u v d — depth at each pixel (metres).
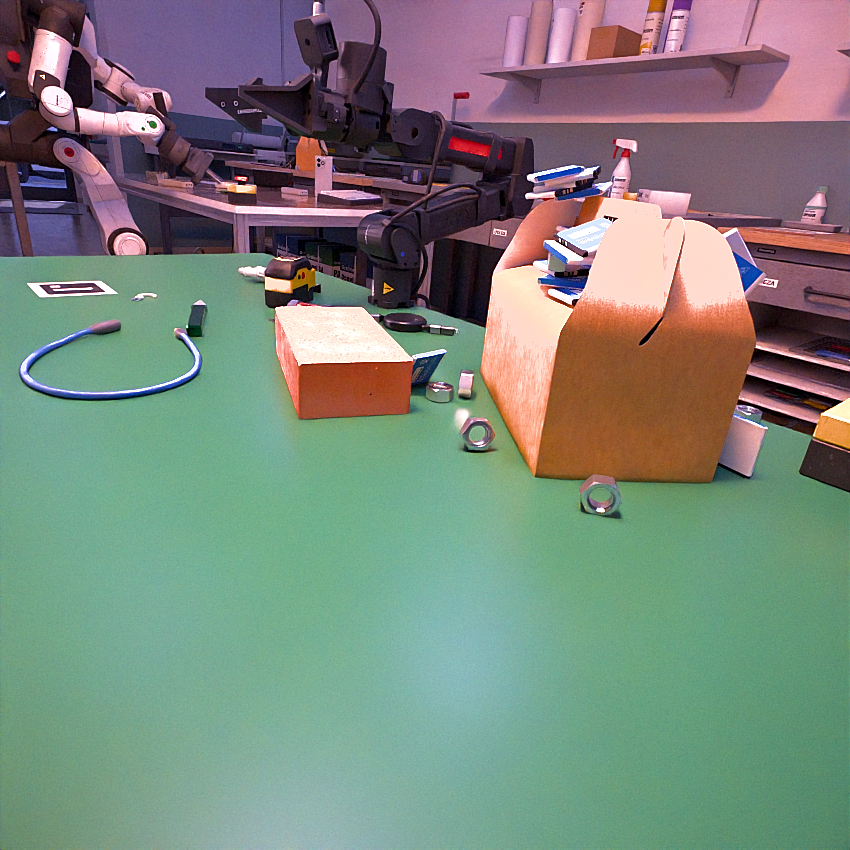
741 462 0.463
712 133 2.335
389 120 0.795
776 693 0.266
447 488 0.409
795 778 0.229
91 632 0.265
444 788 0.212
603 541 0.365
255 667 0.254
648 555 0.355
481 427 0.513
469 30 3.135
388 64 3.656
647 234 0.399
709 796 0.219
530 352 0.454
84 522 0.340
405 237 0.856
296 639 0.270
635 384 0.411
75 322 0.700
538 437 0.426
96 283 0.894
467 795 0.210
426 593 0.307
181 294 0.877
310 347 0.519
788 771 0.231
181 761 0.214
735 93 2.250
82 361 0.581
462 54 3.201
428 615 0.292
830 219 2.102
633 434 0.427
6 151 1.969
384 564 0.326
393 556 0.333
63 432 0.440
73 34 1.806
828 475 0.463
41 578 0.295
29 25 1.837
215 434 0.457
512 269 0.601
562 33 2.551
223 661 0.256
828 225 1.910
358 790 0.209
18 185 2.689
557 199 0.535
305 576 0.311
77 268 0.982
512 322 0.514
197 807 0.200
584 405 0.415
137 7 4.835
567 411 0.416
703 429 0.431
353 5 3.796
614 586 0.325
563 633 0.288
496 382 0.562
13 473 0.382
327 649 0.266
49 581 0.293
